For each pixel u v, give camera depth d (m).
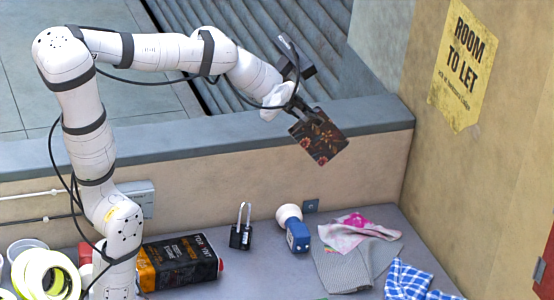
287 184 2.831
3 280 2.712
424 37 2.703
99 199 2.384
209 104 4.661
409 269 2.711
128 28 5.242
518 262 2.439
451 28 2.576
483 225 2.557
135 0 5.451
